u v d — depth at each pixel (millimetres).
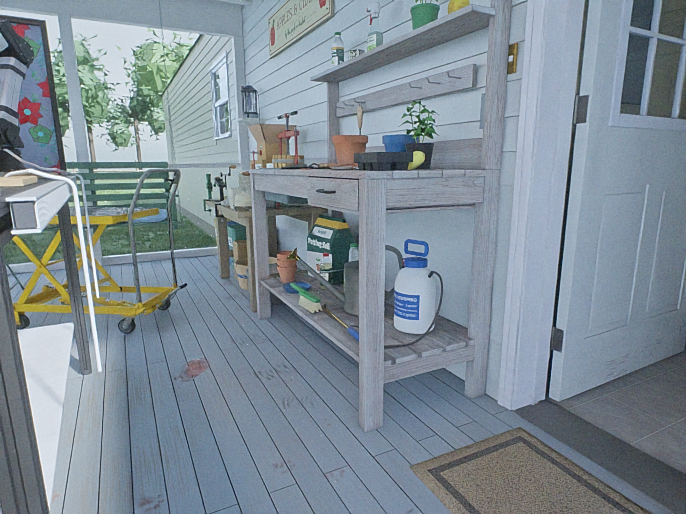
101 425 1525
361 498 1184
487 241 1562
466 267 1748
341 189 1434
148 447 1405
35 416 1163
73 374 1901
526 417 1552
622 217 1611
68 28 3547
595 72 1383
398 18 1977
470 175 1463
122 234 6900
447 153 1732
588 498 1171
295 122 3212
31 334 1732
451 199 1458
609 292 1661
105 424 1531
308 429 1495
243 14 4095
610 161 1508
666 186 1731
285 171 1891
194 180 7731
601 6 1341
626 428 1488
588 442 1406
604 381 1760
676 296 1930
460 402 1658
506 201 1537
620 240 1633
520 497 1176
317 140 2893
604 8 1349
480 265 1569
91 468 1308
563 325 1575
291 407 1631
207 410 1615
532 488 1209
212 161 6104
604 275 1624
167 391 1751
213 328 2427
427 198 1412
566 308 1557
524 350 1561
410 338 1649
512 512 1126
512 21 1438
